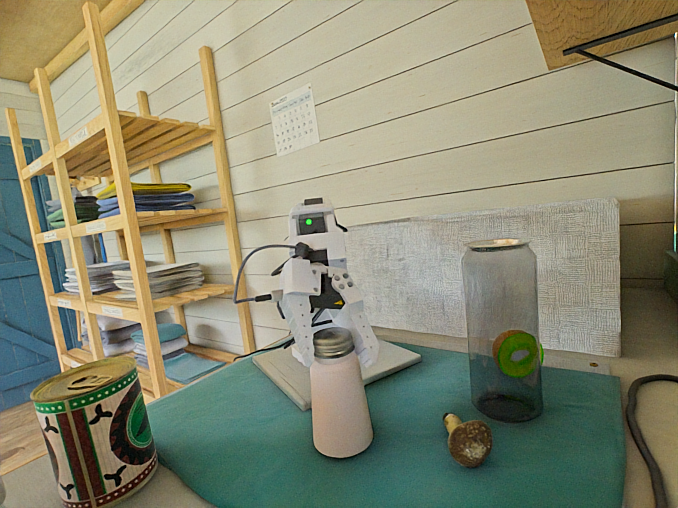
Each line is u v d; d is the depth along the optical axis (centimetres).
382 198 105.8
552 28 53.7
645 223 71.8
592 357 44.9
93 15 107.4
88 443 26.8
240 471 29.9
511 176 83.9
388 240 62.3
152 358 120.1
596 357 44.8
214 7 136.1
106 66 110.0
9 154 257.7
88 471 27.0
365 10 99.2
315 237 36.0
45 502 29.4
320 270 33.3
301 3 111.7
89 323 153.7
